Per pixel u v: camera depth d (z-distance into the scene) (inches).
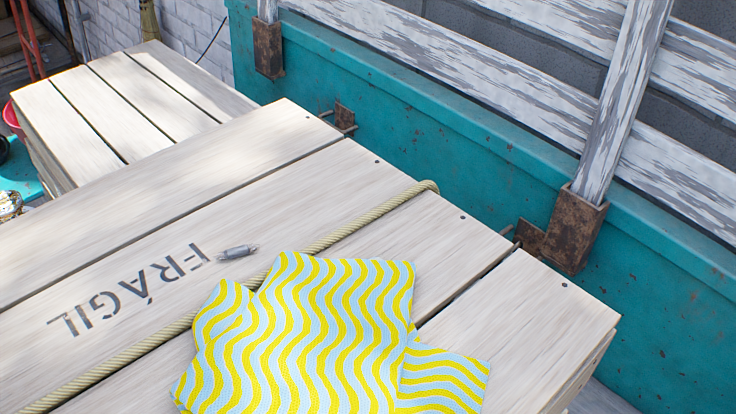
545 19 28.71
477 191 38.91
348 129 45.25
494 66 32.65
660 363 32.90
